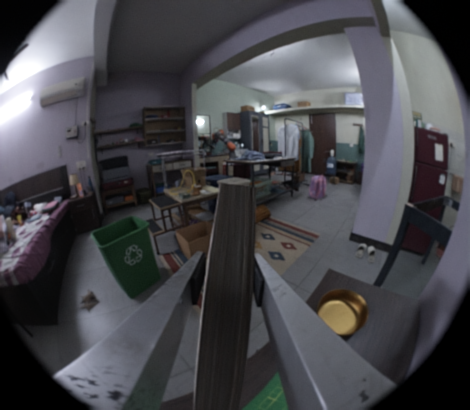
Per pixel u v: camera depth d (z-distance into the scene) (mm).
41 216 950
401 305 157
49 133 1232
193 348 574
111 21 654
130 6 654
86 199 1634
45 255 613
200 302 909
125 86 2465
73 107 1432
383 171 1028
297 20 962
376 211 1142
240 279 69
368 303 223
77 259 1115
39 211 1017
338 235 1542
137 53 1840
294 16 953
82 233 1649
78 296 694
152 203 1526
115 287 924
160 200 1581
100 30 679
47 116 1108
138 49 1727
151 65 2450
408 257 828
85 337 398
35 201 1166
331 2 528
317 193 2686
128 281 835
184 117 3313
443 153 436
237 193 95
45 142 1211
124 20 872
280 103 5376
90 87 1523
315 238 1559
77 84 1235
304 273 1104
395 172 924
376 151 1047
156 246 1392
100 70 1553
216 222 82
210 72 2414
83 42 828
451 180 500
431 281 116
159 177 3508
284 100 5206
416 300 132
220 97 4070
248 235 82
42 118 1038
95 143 2107
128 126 2785
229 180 2077
